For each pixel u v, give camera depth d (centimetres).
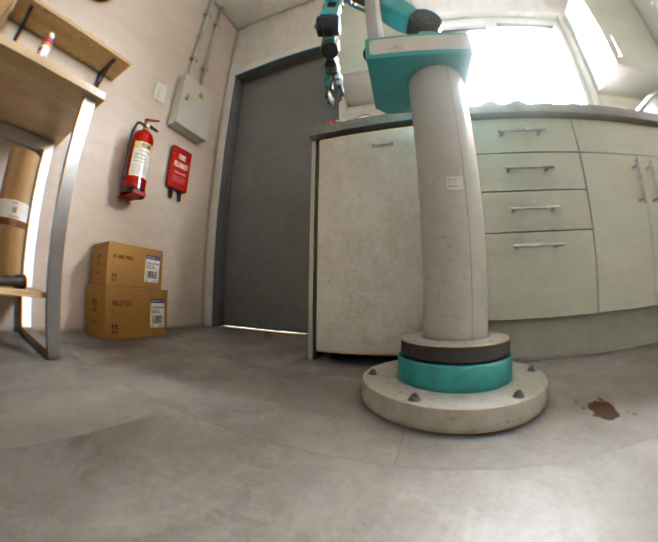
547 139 86.5
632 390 37.7
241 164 222.9
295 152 205.4
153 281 136.6
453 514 23.2
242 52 233.0
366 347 98.4
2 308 71.4
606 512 13.5
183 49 178.7
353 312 101.8
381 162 105.3
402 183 101.4
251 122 226.0
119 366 72.4
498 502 23.2
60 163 102.3
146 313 130.0
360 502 27.6
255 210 211.2
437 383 54.0
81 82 66.2
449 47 63.2
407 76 74.4
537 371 57.4
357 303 101.7
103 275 112.3
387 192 103.0
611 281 71.9
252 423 49.4
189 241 195.6
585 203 78.9
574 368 66.1
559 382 58.1
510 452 33.4
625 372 49.1
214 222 210.4
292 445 42.0
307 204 195.9
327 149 114.3
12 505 10.3
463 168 63.6
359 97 172.3
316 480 32.3
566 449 29.0
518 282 86.1
